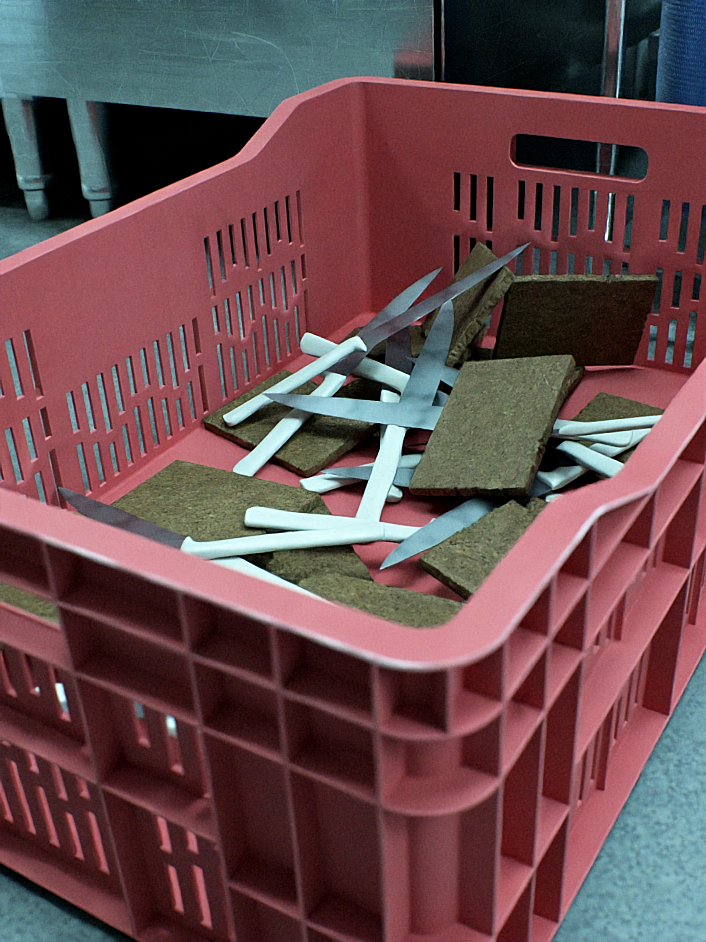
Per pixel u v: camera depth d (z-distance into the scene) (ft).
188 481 2.368
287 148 2.712
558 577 1.190
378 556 2.207
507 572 1.063
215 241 2.562
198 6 3.188
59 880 1.576
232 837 1.275
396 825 1.109
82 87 3.556
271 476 2.481
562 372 2.309
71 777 1.465
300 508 2.256
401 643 0.983
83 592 1.206
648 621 1.551
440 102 2.794
